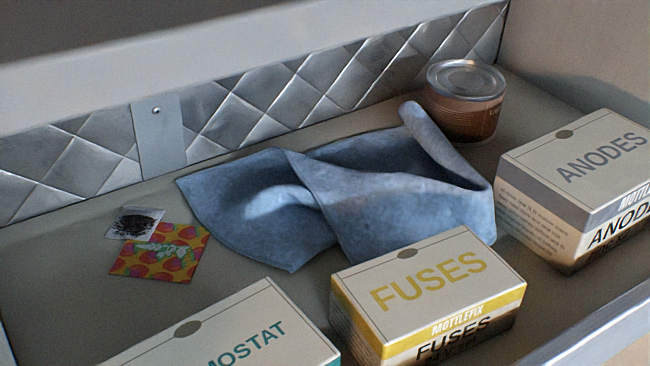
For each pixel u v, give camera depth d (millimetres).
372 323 424
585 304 511
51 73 135
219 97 610
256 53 162
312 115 692
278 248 536
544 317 499
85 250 536
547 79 764
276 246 538
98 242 543
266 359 387
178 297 500
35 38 139
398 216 568
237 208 566
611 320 448
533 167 532
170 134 599
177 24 148
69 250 535
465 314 439
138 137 581
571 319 499
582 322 446
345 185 584
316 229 553
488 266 469
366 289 447
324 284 516
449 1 191
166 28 146
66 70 137
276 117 664
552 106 744
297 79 653
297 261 522
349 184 585
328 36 172
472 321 450
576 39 714
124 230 553
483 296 446
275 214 569
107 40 140
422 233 562
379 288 448
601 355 472
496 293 449
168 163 615
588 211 492
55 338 467
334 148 659
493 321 466
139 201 586
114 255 532
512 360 467
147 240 544
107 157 577
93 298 496
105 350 460
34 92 136
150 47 145
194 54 152
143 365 381
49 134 535
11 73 131
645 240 573
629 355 800
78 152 558
